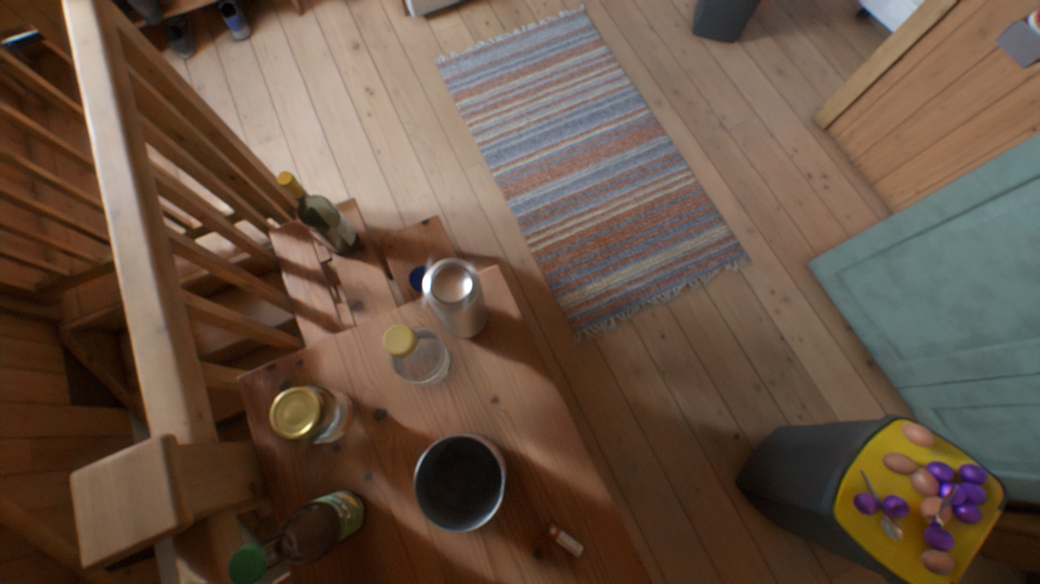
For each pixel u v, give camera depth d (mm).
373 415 617
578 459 596
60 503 1320
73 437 1445
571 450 599
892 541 895
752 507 1352
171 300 588
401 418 615
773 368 1476
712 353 1494
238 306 1778
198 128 1118
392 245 1357
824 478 1007
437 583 555
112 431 1595
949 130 1367
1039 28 1020
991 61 1212
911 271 1231
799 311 1532
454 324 551
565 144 1740
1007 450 1188
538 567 559
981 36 1210
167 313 575
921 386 1348
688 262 1585
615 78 1831
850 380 1460
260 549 367
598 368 1485
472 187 1696
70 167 1750
